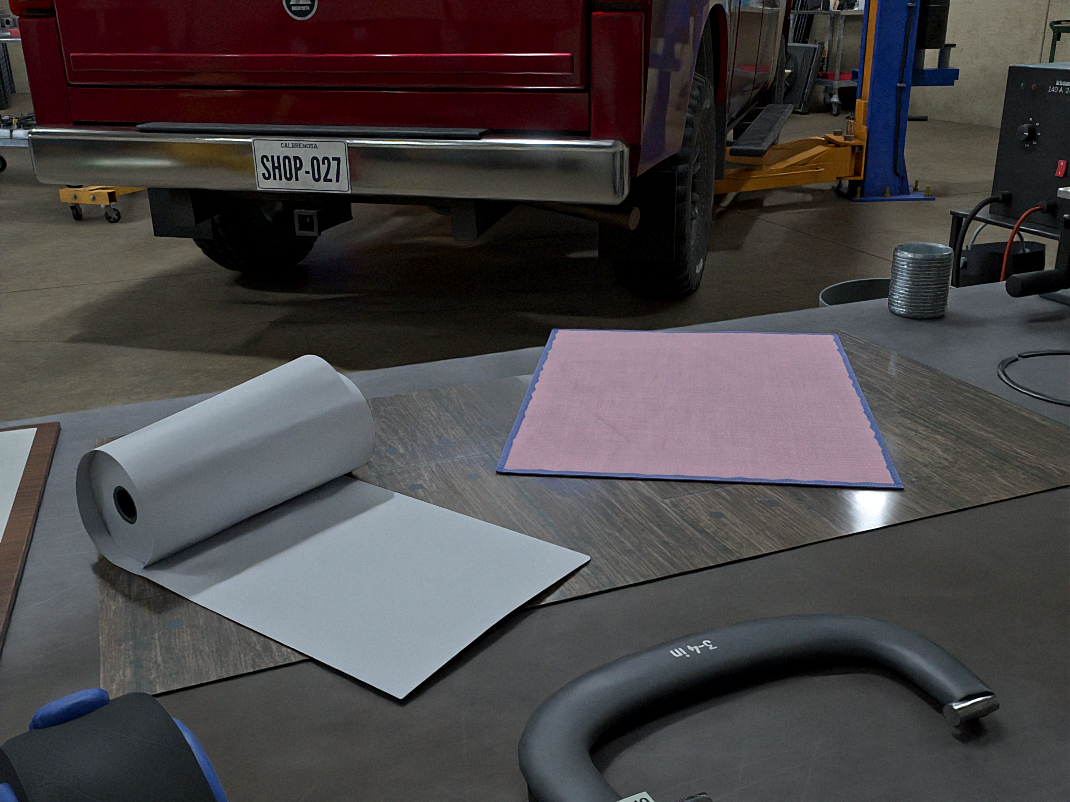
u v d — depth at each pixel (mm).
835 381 601
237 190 3223
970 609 384
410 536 438
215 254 4348
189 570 416
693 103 3696
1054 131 2509
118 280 4513
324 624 378
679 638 356
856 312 736
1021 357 641
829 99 10480
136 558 425
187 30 3164
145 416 576
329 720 332
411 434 543
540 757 297
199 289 4353
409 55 2996
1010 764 308
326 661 357
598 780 287
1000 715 329
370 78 3056
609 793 282
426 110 3053
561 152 2888
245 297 4226
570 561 417
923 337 681
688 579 407
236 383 3286
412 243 5093
